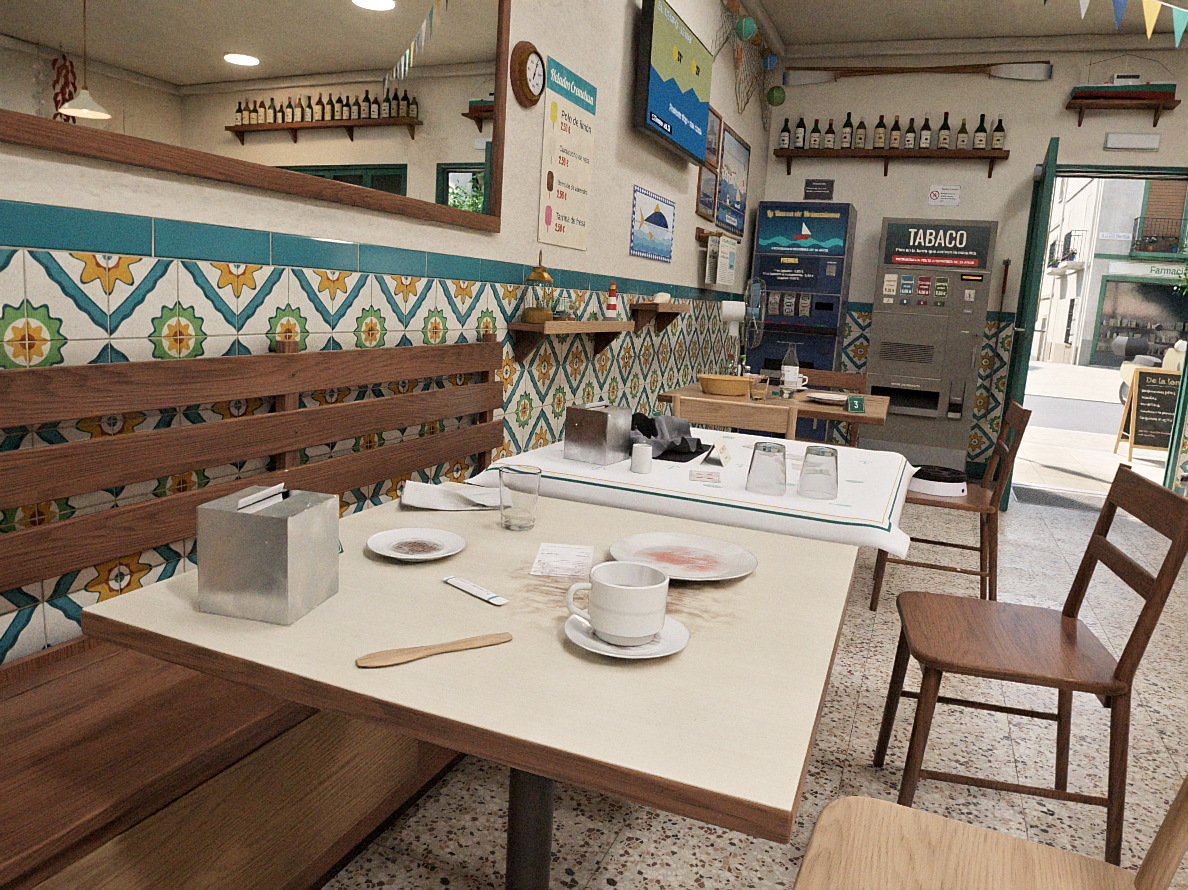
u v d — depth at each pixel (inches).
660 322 157.42
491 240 96.26
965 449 204.96
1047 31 196.19
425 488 48.62
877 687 93.17
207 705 46.28
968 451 221.90
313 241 68.93
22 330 47.11
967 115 210.72
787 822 21.42
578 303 121.90
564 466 62.87
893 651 103.56
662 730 25.16
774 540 46.79
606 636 30.62
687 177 164.08
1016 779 75.24
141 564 56.92
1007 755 79.48
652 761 23.40
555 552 42.11
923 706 60.51
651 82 128.01
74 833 35.14
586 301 124.54
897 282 205.98
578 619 32.37
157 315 55.70
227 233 60.40
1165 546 162.43
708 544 43.57
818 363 215.83
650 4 124.89
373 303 77.46
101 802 36.85
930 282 202.91
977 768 76.91
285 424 65.44
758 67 209.22
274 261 65.17
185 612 31.51
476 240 93.18
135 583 56.61
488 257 96.12
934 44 208.94
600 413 64.19
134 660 50.97
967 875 35.71
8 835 34.00
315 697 27.00
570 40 108.60
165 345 56.60
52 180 47.60
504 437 105.40
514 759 24.36
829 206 209.34
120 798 37.35
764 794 22.07
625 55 126.73
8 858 32.62
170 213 55.59
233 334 62.24
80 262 49.97
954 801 71.33
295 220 66.70
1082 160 201.82
